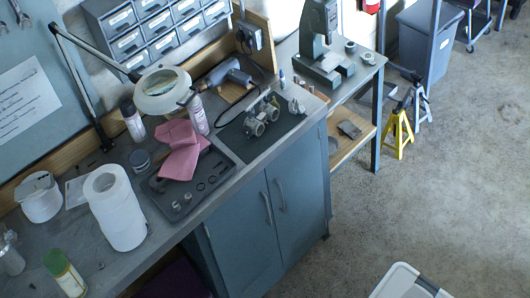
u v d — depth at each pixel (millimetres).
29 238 1739
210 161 1831
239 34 2065
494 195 2563
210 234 1794
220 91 2105
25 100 1698
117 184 1486
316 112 1913
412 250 2433
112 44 1831
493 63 3258
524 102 2970
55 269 1405
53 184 1749
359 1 2885
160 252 1624
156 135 1990
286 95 2017
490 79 3160
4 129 1691
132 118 1872
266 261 2182
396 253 2438
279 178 1954
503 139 2805
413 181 2719
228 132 1921
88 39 1800
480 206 2533
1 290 1606
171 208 1708
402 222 2553
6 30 1521
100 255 1630
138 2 1832
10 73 1622
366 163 2870
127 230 1560
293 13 2527
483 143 2812
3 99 1643
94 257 1629
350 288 2356
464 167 2721
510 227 2421
